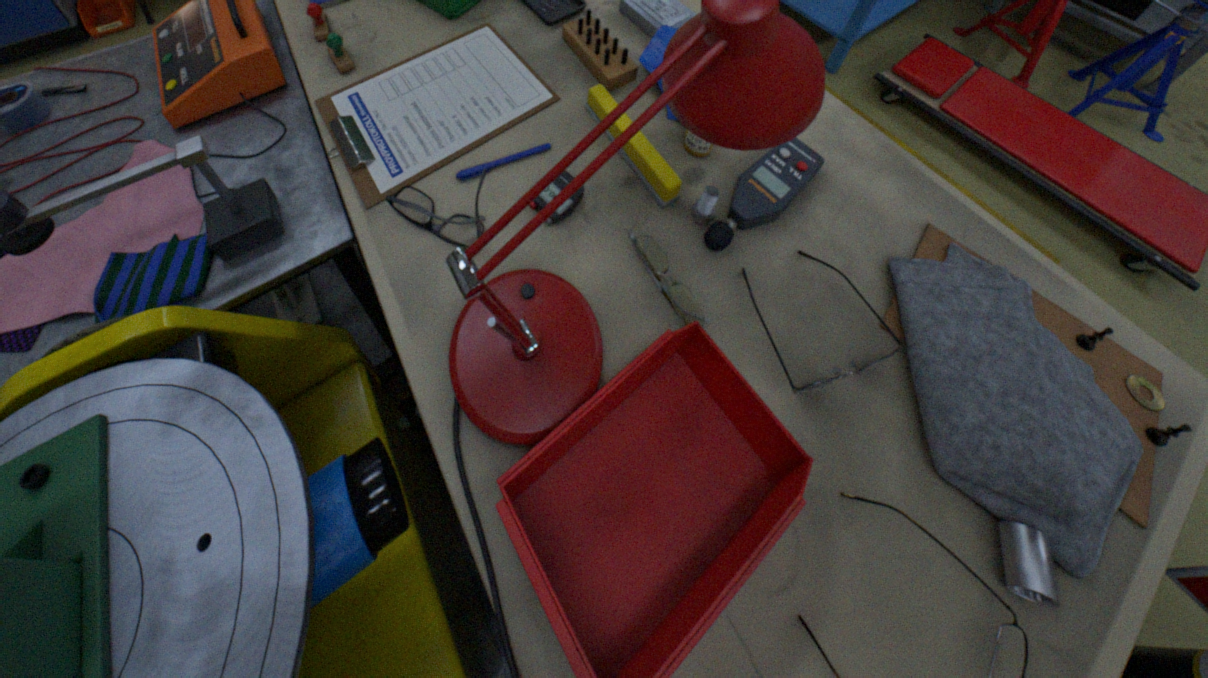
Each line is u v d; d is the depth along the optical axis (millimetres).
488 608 905
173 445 395
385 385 1179
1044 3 1892
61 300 614
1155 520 456
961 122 1688
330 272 1202
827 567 436
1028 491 437
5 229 496
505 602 418
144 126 828
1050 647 397
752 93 381
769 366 556
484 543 442
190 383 427
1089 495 429
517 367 534
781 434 471
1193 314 1312
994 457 454
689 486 475
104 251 663
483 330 562
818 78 400
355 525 464
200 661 310
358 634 545
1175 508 462
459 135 779
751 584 428
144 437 397
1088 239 1474
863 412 524
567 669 390
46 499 357
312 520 372
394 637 545
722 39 365
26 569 292
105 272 640
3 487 361
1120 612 411
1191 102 1887
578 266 637
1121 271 1402
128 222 694
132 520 360
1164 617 897
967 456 464
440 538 769
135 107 857
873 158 765
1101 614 411
